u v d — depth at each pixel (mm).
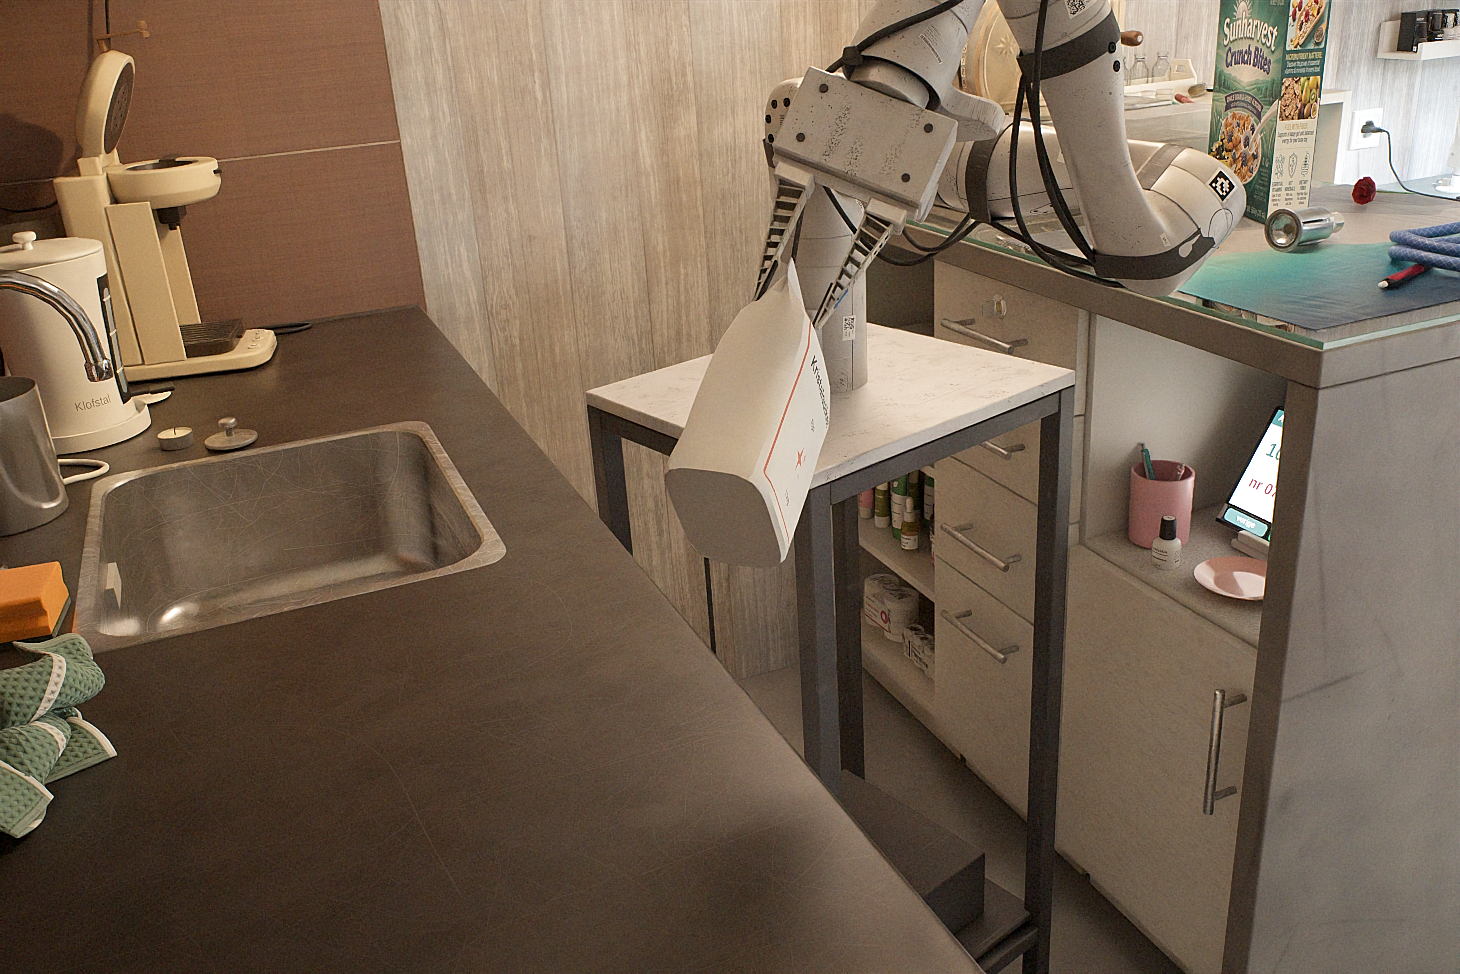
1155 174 1013
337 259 1997
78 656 927
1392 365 1246
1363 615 1358
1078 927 1875
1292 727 1374
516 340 2155
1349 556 1317
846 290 855
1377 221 1654
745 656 2564
